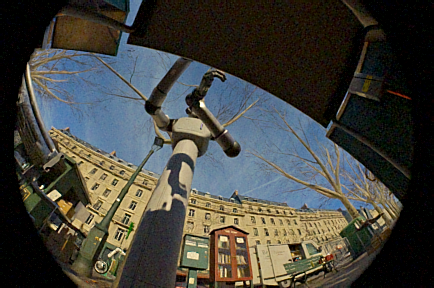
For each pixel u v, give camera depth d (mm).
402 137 165
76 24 931
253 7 277
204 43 337
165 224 330
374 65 280
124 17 1027
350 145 400
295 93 398
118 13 1010
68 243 819
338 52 309
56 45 1003
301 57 340
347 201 5495
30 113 333
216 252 1945
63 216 1188
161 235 295
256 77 382
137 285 154
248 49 343
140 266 199
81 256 867
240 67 369
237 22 304
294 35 308
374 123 295
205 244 2060
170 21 300
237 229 2563
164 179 500
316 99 402
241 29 314
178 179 511
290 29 300
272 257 3174
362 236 2264
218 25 310
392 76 195
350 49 292
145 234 284
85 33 1056
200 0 270
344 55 309
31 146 451
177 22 303
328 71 350
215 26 312
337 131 488
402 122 168
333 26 265
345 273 816
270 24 300
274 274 2605
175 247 295
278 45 330
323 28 278
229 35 325
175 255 277
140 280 167
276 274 2596
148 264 210
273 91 399
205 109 633
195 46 341
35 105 371
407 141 143
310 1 236
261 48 339
